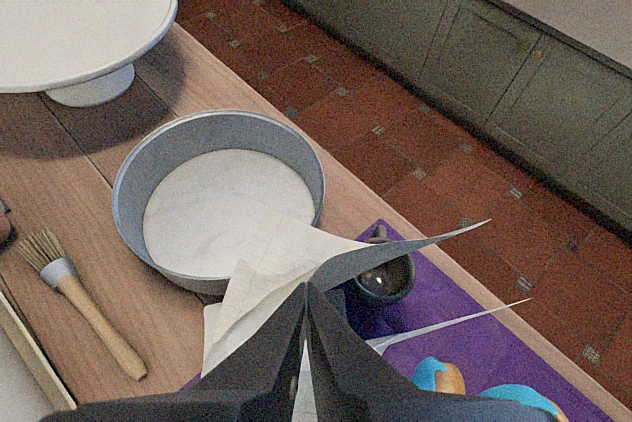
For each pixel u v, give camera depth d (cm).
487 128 163.4
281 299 15.3
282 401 8.1
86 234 37.3
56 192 39.5
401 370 32.7
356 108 182.3
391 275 35.5
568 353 126.6
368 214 41.1
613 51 111.1
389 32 173.4
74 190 39.8
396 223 40.8
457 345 34.2
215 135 41.8
